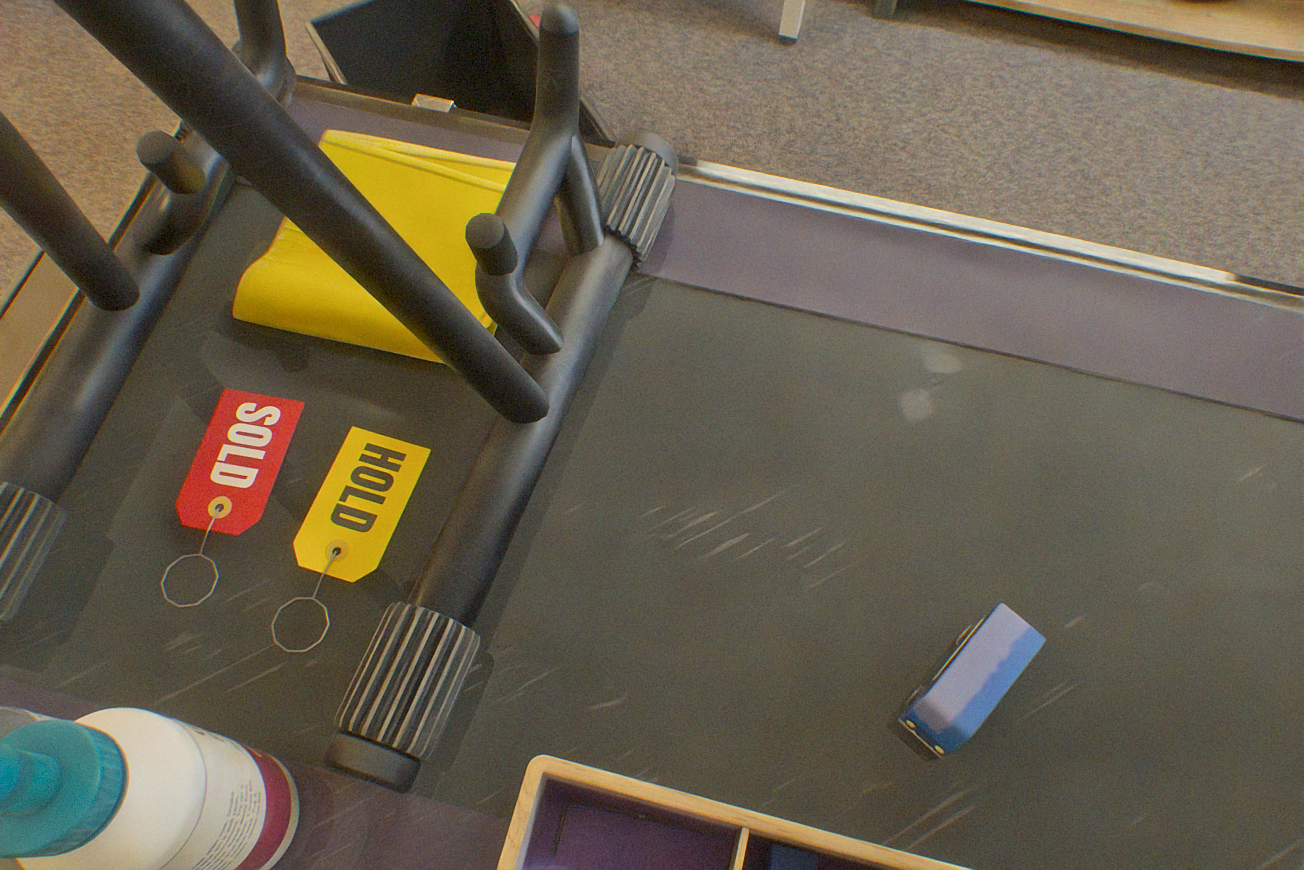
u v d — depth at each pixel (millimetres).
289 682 399
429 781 384
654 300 486
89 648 403
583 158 437
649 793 349
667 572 423
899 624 416
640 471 444
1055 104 1779
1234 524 439
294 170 251
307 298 448
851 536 433
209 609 412
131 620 409
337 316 446
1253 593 425
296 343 470
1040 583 425
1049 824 382
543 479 441
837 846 342
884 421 458
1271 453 456
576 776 351
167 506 432
